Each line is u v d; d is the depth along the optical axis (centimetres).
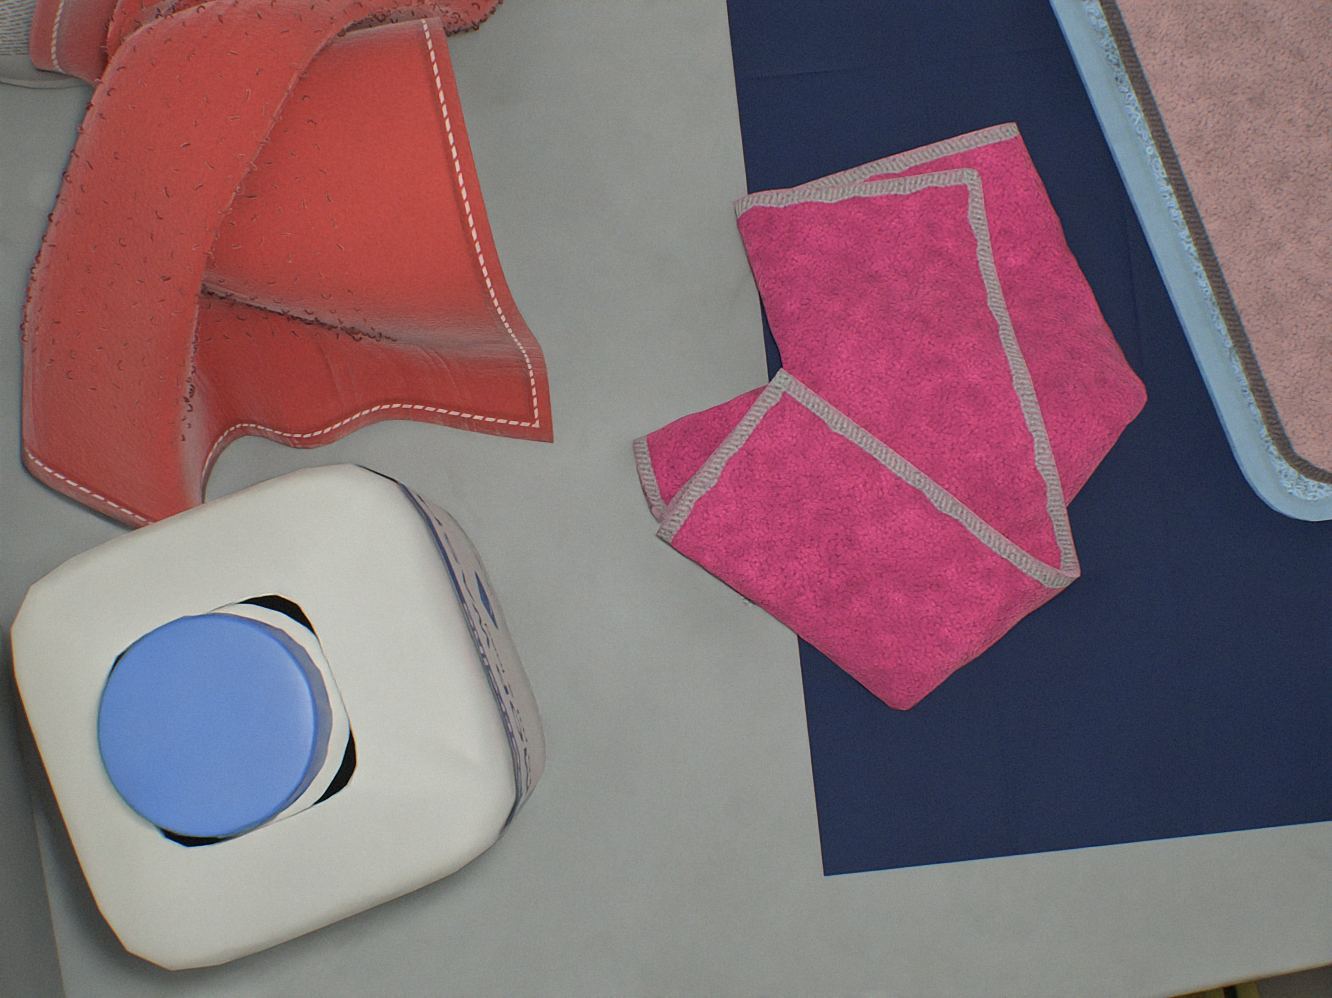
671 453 54.0
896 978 53.9
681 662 54.5
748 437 52.8
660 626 54.5
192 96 45.7
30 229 55.2
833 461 52.7
